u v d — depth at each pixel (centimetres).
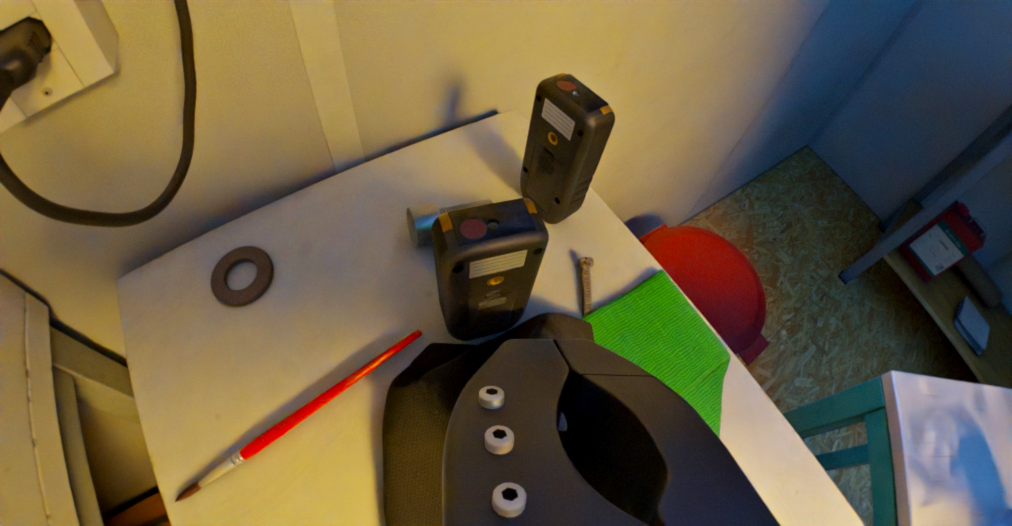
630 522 6.7
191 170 27.5
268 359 25.4
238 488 20.9
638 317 30.3
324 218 31.7
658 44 51.1
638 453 9.3
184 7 15.2
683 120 75.0
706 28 54.0
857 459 60.0
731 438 27.0
